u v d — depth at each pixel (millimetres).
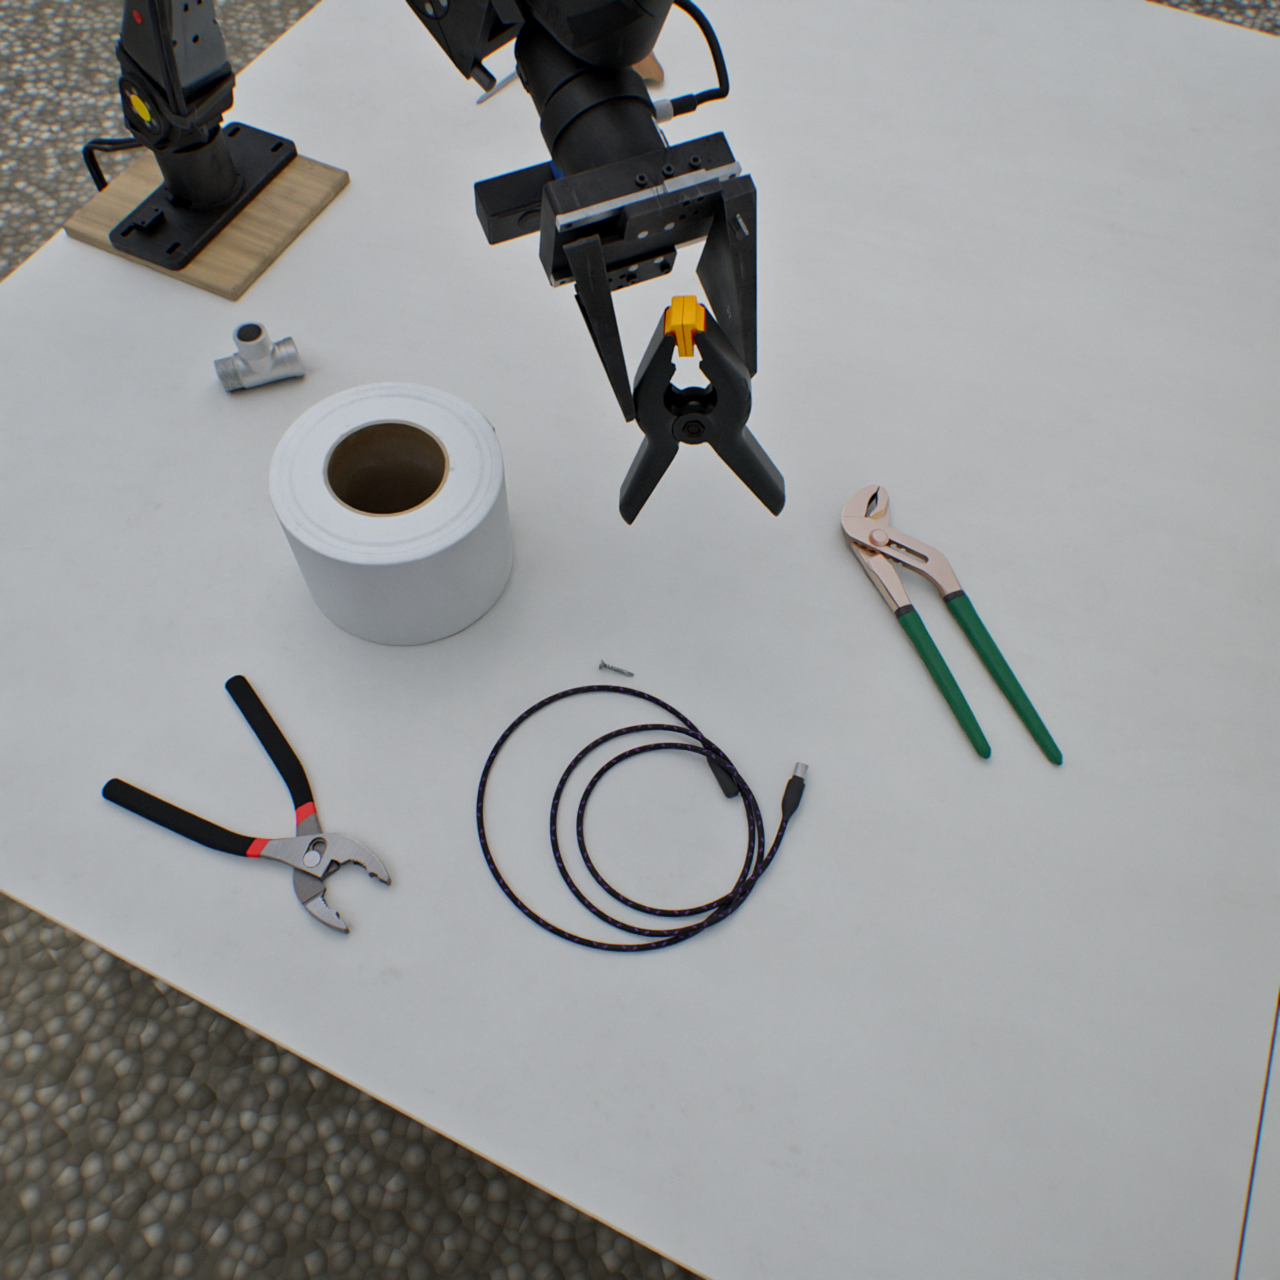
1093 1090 606
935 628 758
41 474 800
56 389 843
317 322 889
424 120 1028
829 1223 569
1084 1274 561
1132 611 771
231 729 701
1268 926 658
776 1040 614
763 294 923
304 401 845
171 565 763
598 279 522
